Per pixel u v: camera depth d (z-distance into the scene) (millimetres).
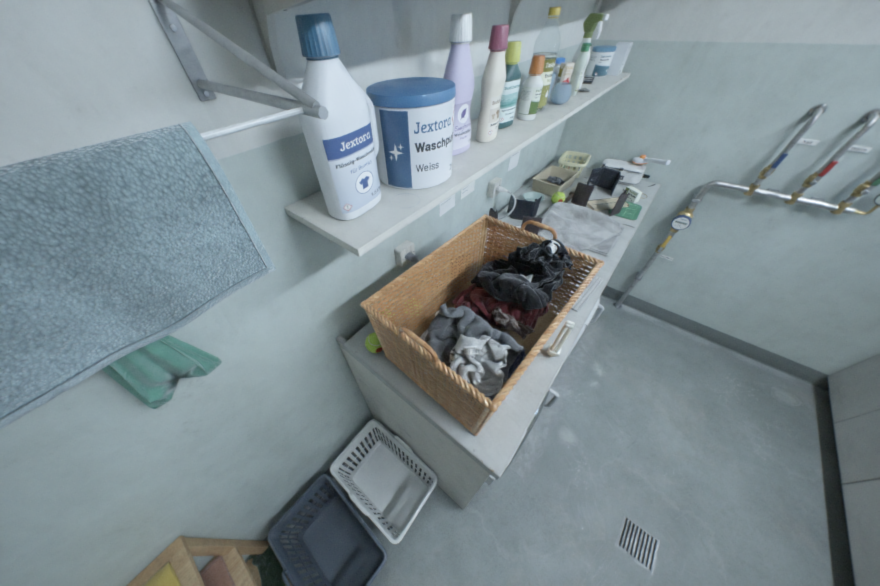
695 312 1859
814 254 1365
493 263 923
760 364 1764
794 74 1119
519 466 1436
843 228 1262
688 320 1916
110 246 204
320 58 393
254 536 1130
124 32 342
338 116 426
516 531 1262
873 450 1220
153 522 713
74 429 490
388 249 942
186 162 219
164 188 214
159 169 209
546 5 996
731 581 1129
